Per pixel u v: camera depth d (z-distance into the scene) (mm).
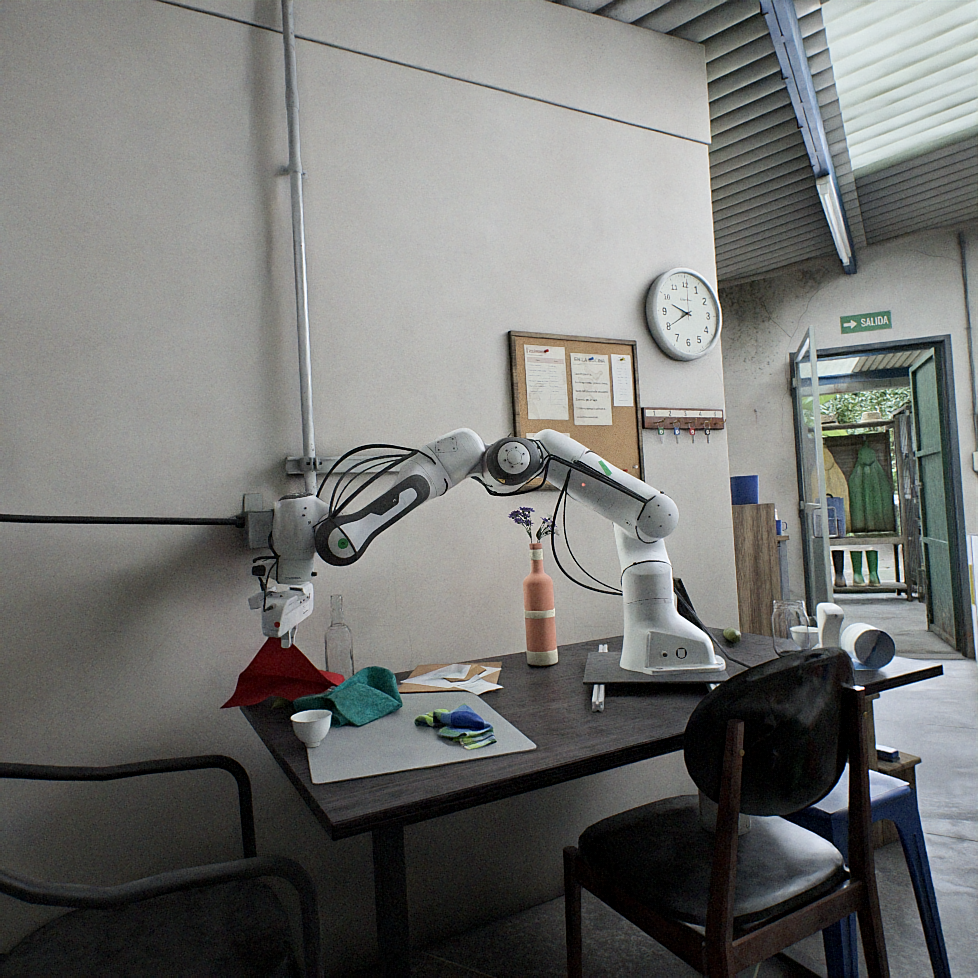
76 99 1533
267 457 1682
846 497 7359
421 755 1128
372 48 1854
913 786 2262
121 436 1540
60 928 1197
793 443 4808
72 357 1504
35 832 1430
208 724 1591
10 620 1429
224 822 1596
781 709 1110
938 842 2186
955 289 4504
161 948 1122
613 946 1762
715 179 3466
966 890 1919
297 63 1766
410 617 1830
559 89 2131
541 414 2036
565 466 1516
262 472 1675
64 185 1514
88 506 1503
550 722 1272
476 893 1876
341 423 1771
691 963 1121
